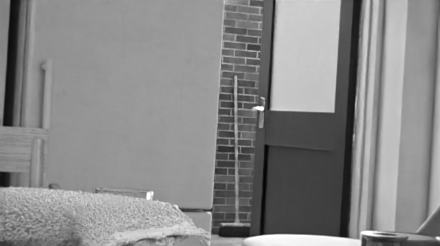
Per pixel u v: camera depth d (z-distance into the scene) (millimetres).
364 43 4628
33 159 1949
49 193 659
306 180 4973
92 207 604
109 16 3115
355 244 2389
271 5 5353
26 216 612
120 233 597
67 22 3059
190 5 3230
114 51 3125
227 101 9153
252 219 5415
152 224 629
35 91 3022
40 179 1948
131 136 3155
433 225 3175
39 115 3029
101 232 585
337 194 4694
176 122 3219
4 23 3088
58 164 3058
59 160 3059
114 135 3131
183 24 3221
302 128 5005
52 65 2980
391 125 4496
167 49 3200
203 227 3268
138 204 637
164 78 3198
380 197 4538
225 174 9162
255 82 9270
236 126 9102
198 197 3258
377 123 4585
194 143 3247
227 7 9131
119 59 3133
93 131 3102
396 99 4475
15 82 3116
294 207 5062
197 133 3251
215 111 3276
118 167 3140
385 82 4550
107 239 582
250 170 9269
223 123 9141
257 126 5420
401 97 4445
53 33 3042
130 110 3152
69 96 3067
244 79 9221
